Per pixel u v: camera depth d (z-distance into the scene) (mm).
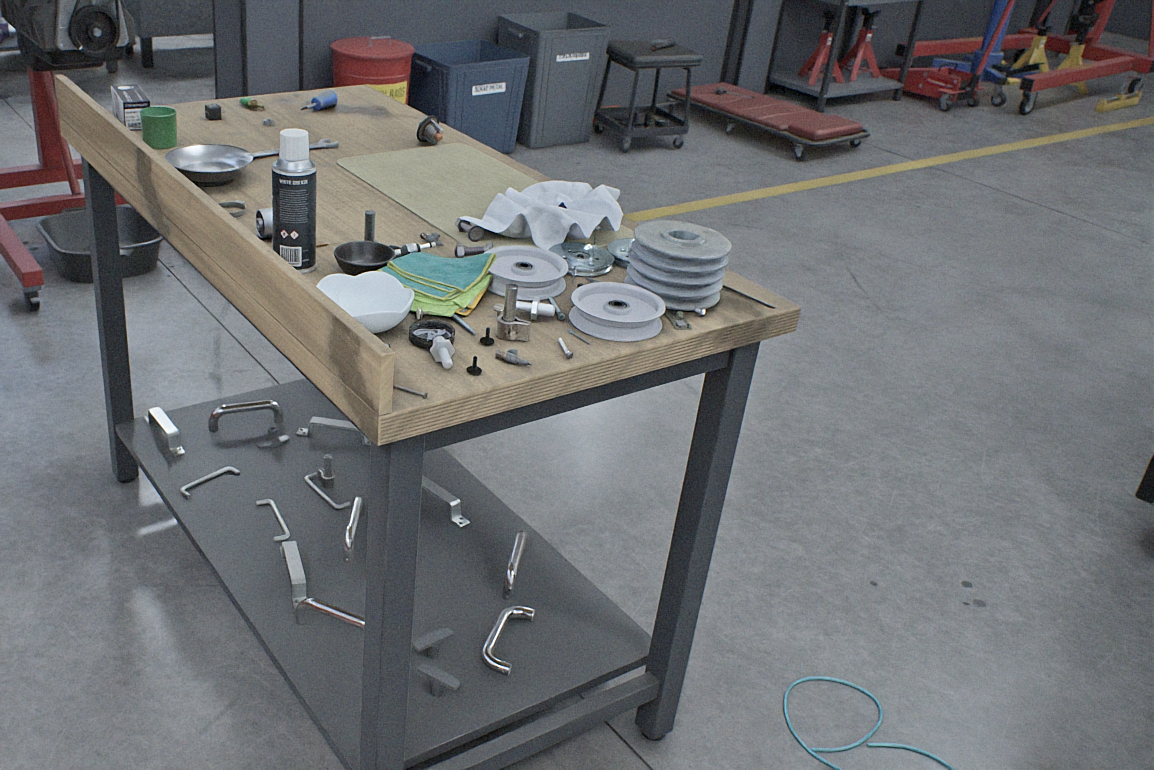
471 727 1812
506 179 2037
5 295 3487
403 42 4639
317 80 4780
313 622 2010
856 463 2890
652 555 2510
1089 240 4411
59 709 2027
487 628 2019
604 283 1586
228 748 1968
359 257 1662
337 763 1952
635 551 2520
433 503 2346
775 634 2302
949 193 4825
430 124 2185
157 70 5920
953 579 2491
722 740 2044
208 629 2228
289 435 2547
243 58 4477
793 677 2195
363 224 1816
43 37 3250
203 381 3084
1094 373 3407
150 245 3603
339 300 1526
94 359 3161
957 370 3377
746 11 5800
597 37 4930
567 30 4837
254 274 1531
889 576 2488
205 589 2332
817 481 2807
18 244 3459
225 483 2370
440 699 1862
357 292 1542
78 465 2701
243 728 2010
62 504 2562
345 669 1912
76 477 2658
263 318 1538
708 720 2085
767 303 1618
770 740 2050
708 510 1776
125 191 1965
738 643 2272
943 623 2359
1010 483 2846
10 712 2015
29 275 3296
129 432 2524
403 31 4888
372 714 1594
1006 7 5722
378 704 1569
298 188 1567
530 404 1466
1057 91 6554
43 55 3374
